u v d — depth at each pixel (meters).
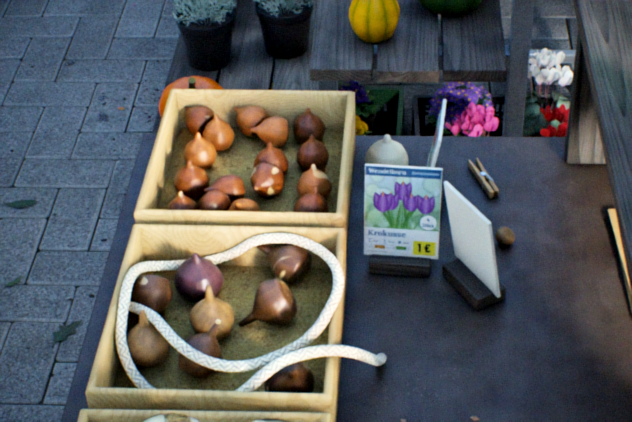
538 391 1.284
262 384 1.253
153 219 1.402
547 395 1.280
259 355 1.285
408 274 1.425
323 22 1.994
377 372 1.312
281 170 1.478
